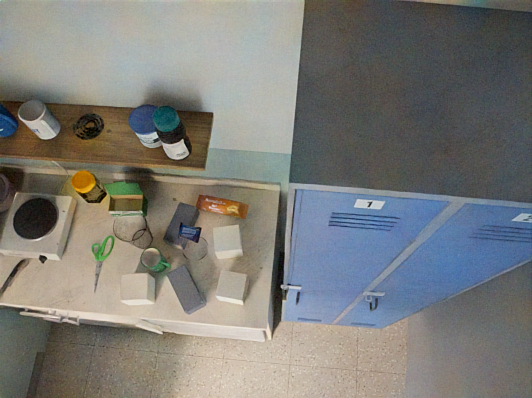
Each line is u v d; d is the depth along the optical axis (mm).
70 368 2284
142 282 1429
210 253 1562
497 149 678
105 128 1182
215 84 1084
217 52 971
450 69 732
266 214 1614
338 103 707
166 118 998
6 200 1589
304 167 666
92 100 1192
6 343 1973
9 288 1516
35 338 2213
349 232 853
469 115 700
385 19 771
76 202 1614
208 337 2343
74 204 1600
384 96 712
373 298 1488
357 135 686
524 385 1150
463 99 711
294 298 1620
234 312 1490
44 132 1136
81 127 1175
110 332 2350
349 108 703
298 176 660
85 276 1532
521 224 732
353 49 746
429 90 717
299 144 680
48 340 2333
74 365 2289
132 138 1171
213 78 1061
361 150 676
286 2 821
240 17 866
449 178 660
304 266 1143
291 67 999
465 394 1515
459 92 716
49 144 1165
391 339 2340
